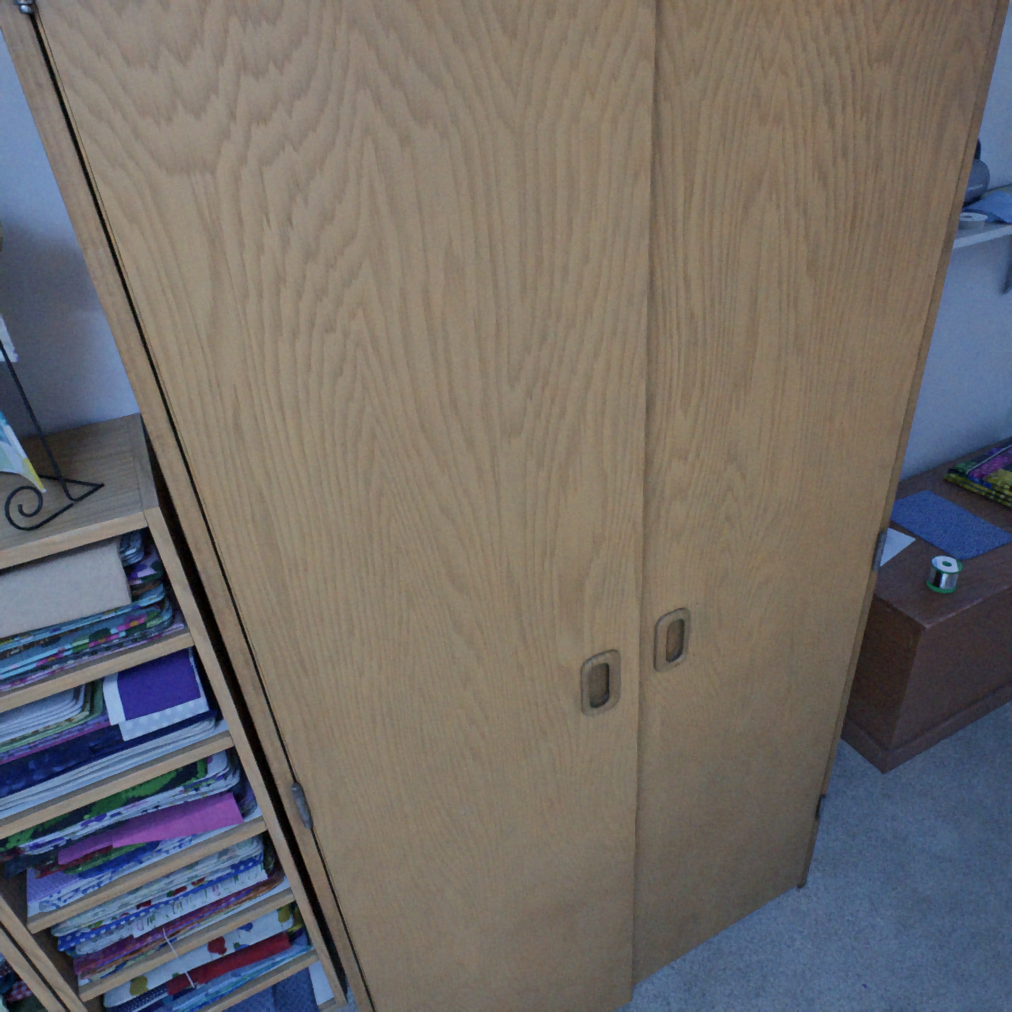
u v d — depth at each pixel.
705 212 0.764
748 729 1.269
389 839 0.973
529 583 0.867
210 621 1.207
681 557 0.989
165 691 1.045
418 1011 1.193
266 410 0.648
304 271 0.608
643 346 0.779
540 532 0.838
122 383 1.165
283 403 0.651
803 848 1.596
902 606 1.718
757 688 1.222
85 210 0.530
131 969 1.250
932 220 0.918
